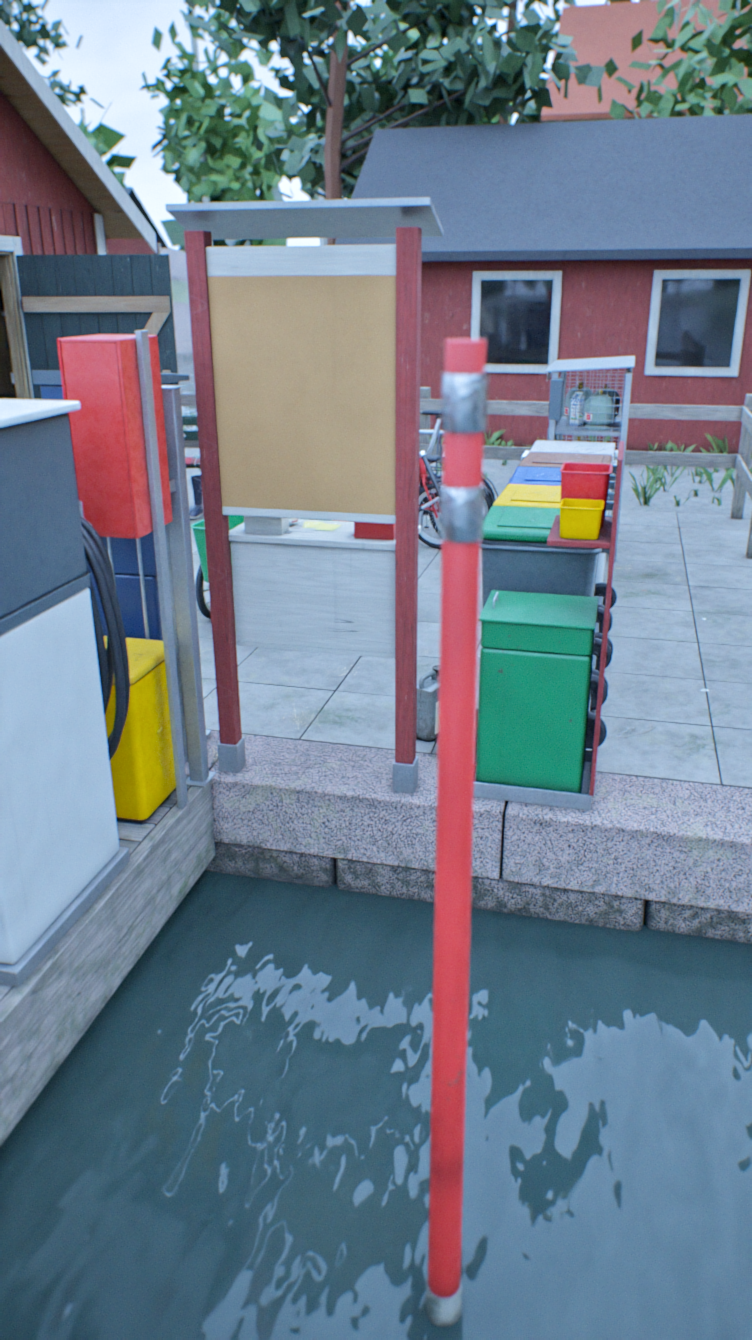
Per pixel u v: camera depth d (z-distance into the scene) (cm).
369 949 357.5
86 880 307.6
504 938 363.2
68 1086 296.9
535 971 345.7
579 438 727.3
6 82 626.0
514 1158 271.9
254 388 335.3
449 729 175.1
